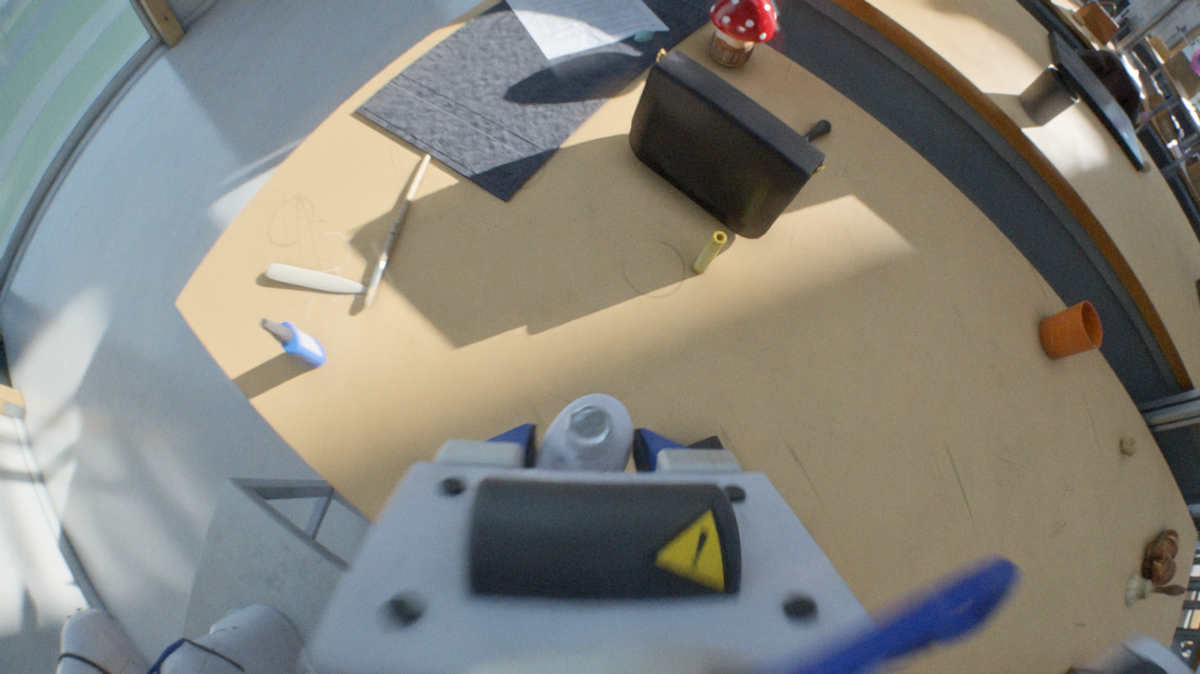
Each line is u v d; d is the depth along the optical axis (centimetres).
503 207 51.5
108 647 16.2
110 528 78.2
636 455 16.7
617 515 7.6
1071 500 59.4
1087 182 61.1
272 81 127.0
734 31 54.4
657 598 7.1
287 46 131.8
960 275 63.3
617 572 7.1
